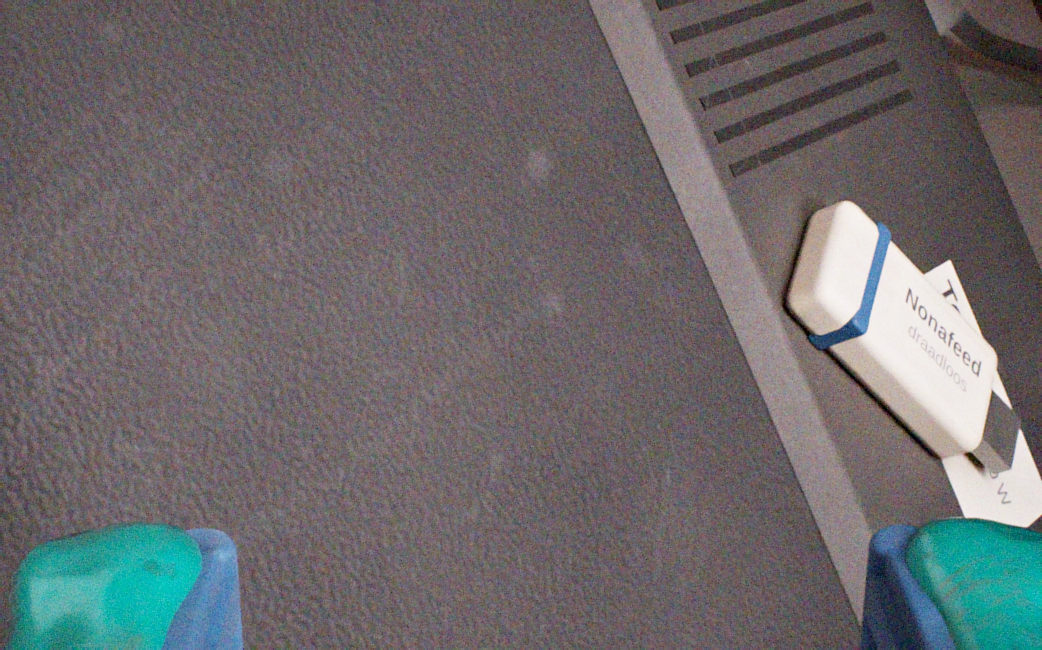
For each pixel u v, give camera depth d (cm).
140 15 27.5
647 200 32.5
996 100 49.1
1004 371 38.9
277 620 26.5
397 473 28.2
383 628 27.4
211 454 26.5
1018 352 39.4
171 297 26.7
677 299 32.3
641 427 31.2
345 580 27.3
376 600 27.5
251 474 26.8
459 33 30.9
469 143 30.5
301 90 28.8
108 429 25.6
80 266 26.0
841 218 35.0
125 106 27.0
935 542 12.4
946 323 36.0
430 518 28.4
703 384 32.2
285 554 26.8
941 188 39.1
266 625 26.3
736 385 32.7
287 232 28.1
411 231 29.4
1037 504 38.4
